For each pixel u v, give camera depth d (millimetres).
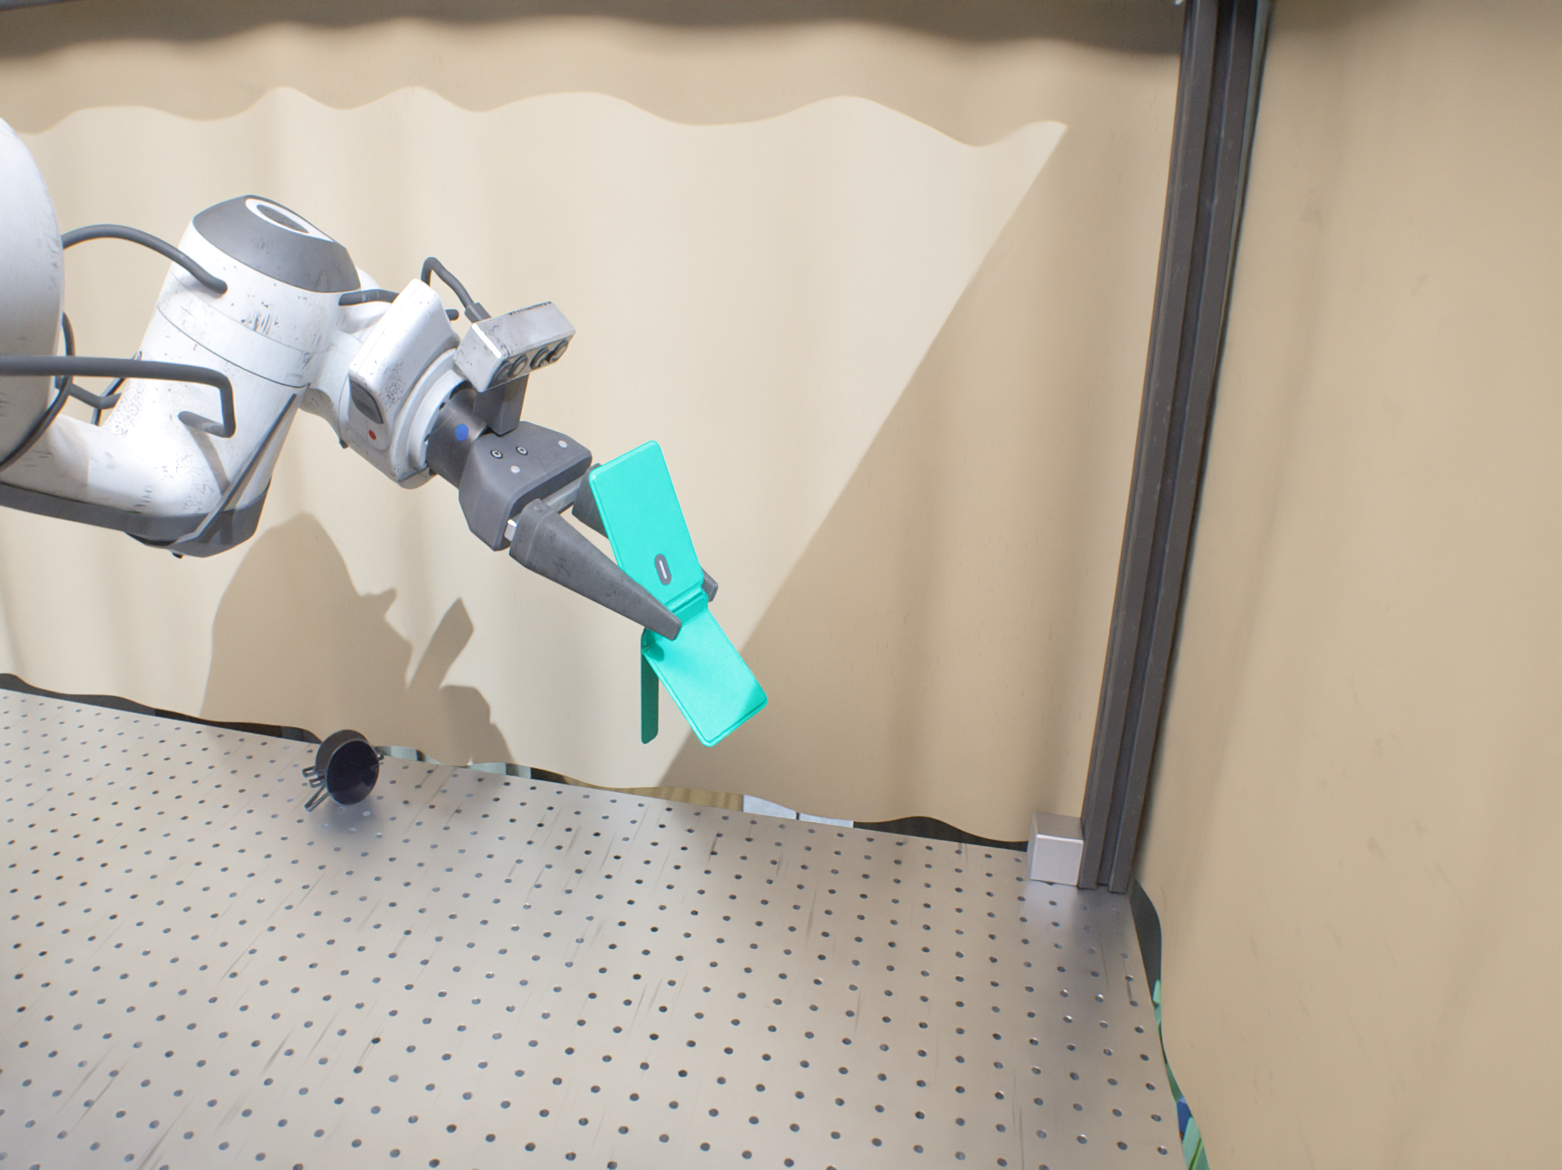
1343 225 512
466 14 788
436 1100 640
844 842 901
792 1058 685
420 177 824
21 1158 571
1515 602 360
